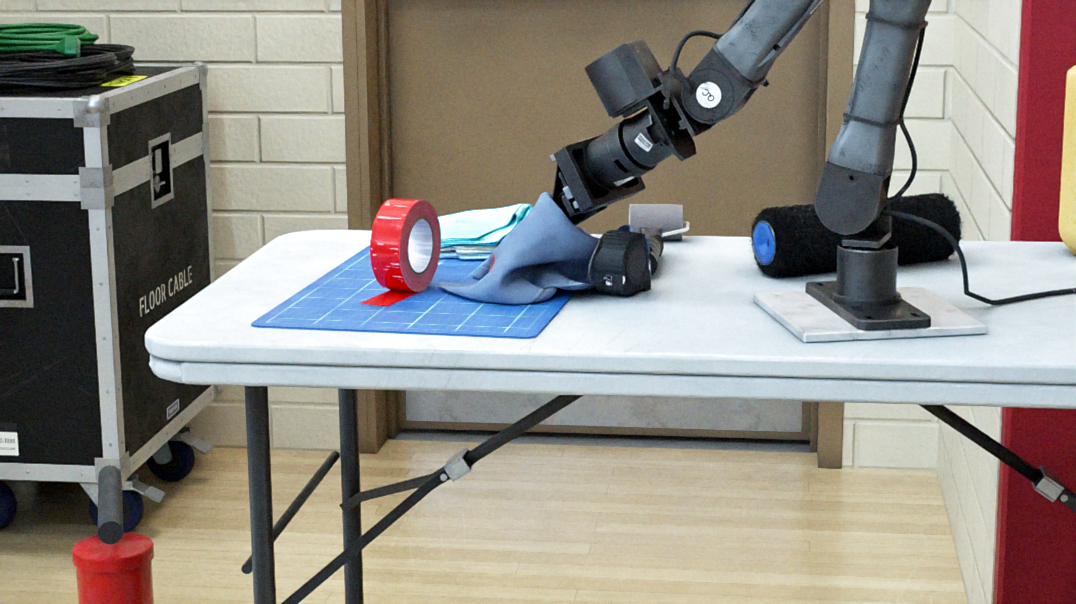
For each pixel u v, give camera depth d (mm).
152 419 3503
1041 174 2612
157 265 3513
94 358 3296
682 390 1832
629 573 3298
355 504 2427
